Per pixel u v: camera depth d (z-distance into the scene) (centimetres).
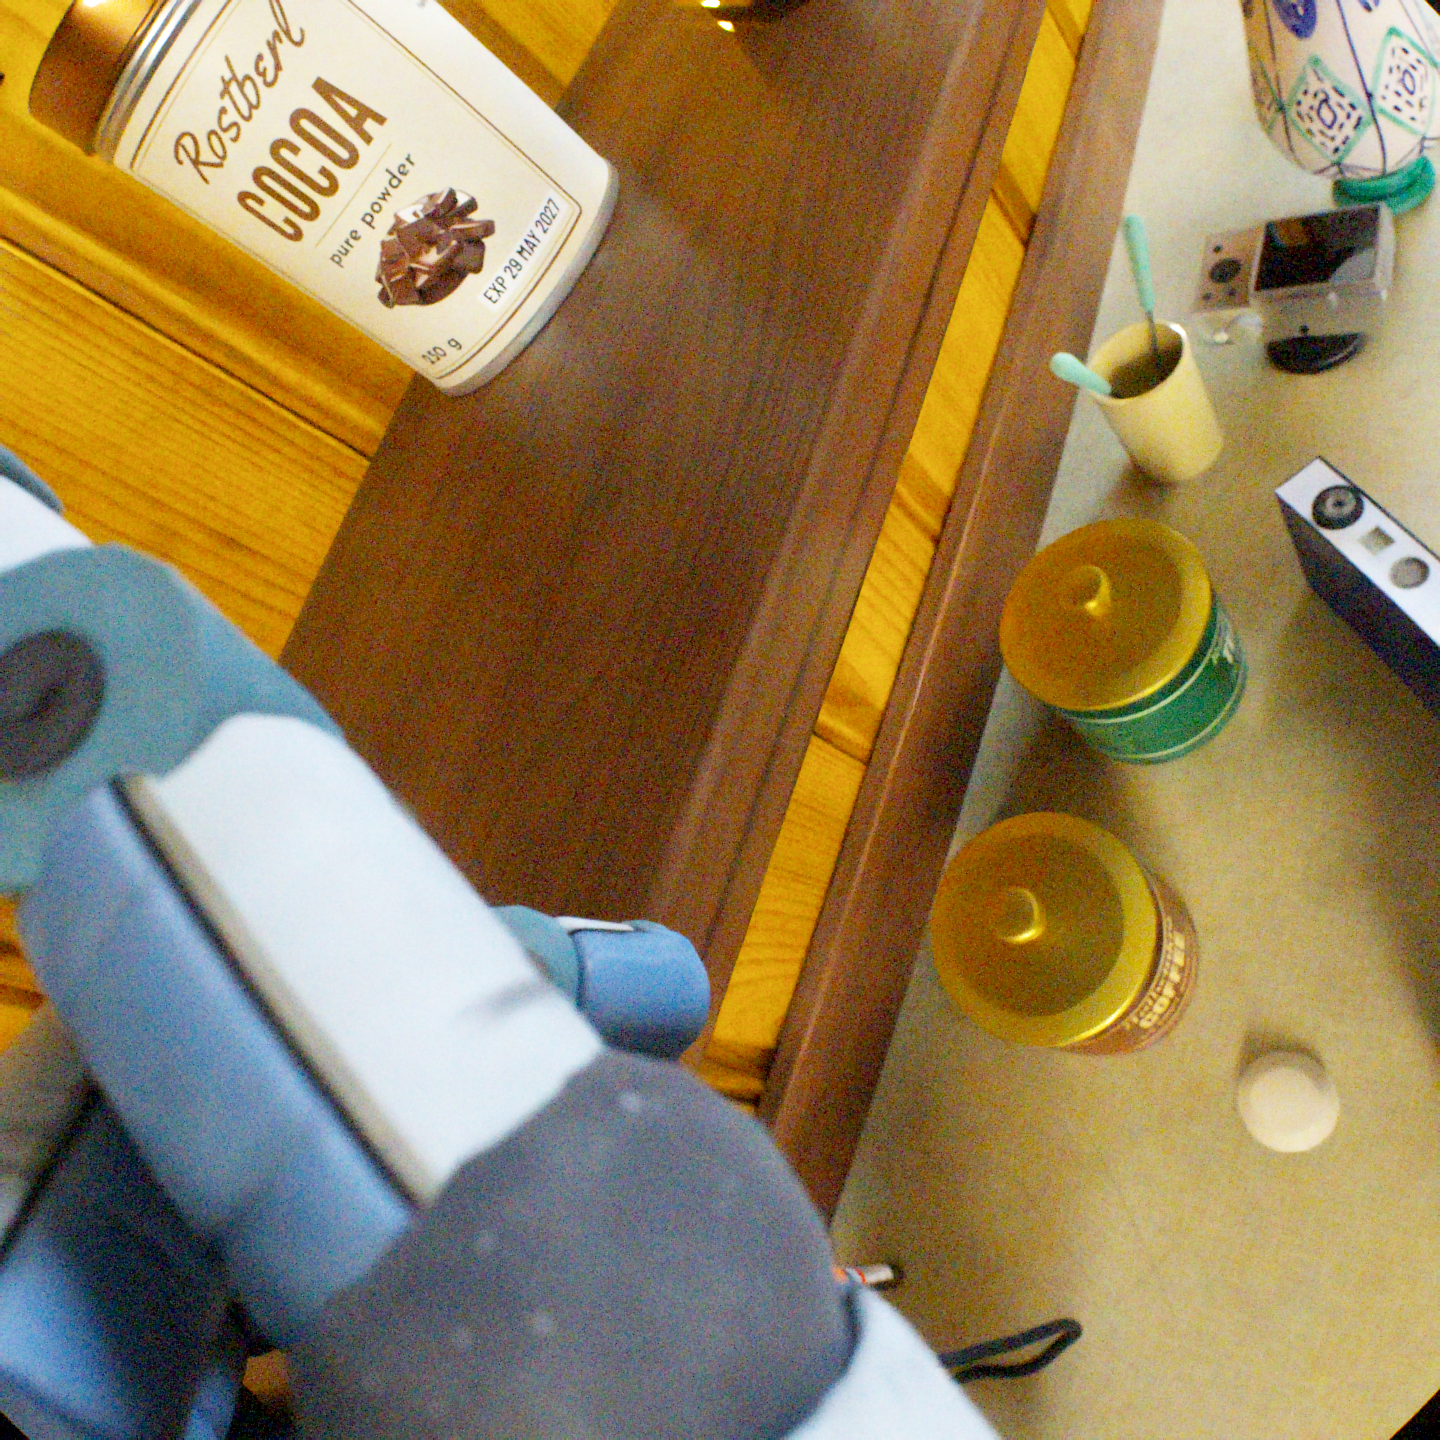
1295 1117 34.8
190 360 24.8
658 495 15.1
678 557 14.0
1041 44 57.0
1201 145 59.7
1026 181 56.5
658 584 14.1
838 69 17.1
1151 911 35.5
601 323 19.8
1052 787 50.0
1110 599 41.8
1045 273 54.8
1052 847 39.2
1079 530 44.9
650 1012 7.8
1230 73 60.2
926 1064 48.6
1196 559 39.9
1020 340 53.6
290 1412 7.2
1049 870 38.8
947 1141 46.0
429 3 18.9
